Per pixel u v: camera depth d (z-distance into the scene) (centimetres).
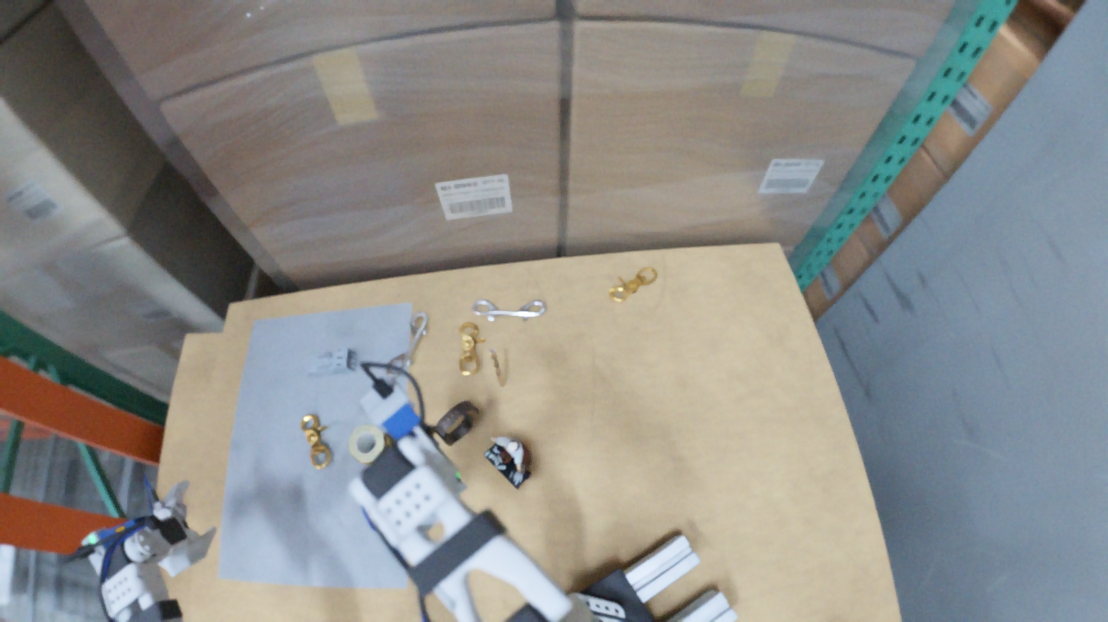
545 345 63.7
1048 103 39.4
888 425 89.8
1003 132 49.5
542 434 57.8
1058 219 42.9
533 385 60.9
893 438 88.1
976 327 63.0
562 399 60.1
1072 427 43.1
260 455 55.3
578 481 55.1
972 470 64.5
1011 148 48.8
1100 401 38.2
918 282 77.0
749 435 57.7
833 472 55.0
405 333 64.3
